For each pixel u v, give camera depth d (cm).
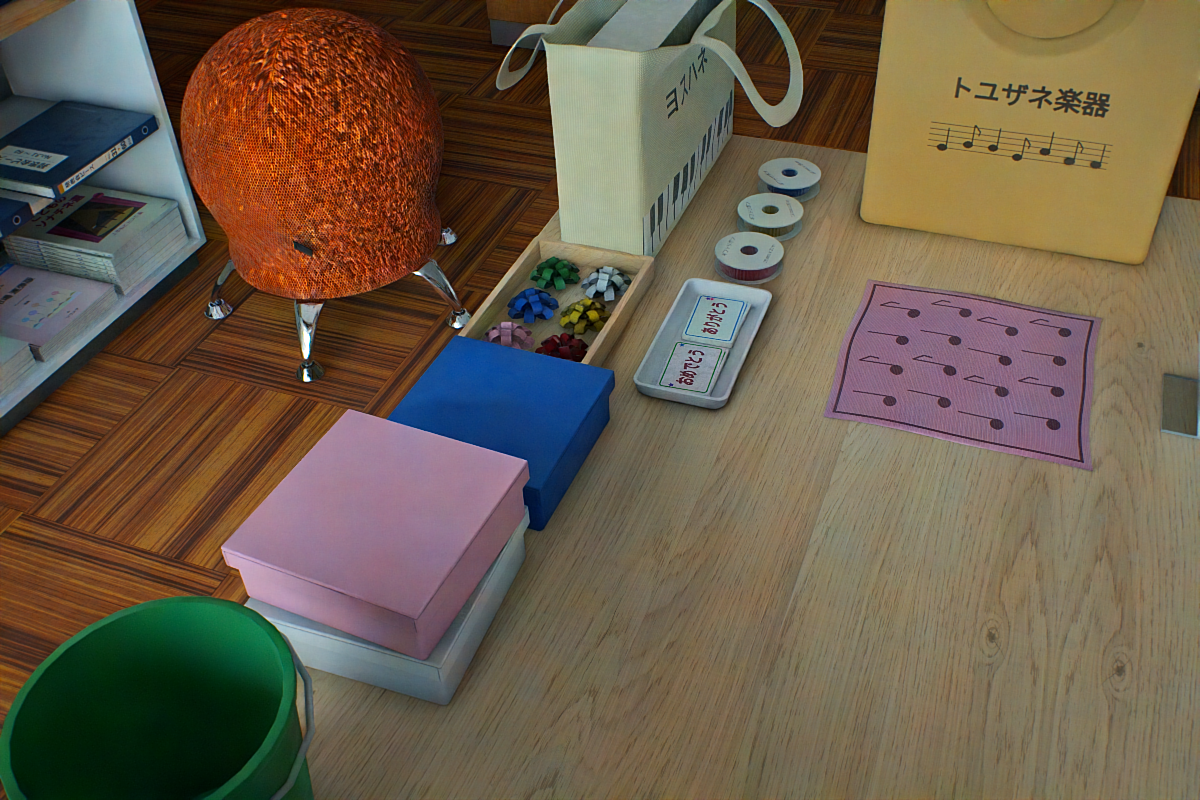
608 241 133.4
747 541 102.2
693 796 83.5
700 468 109.6
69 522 209.3
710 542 102.3
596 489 108.0
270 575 87.1
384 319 253.4
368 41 221.3
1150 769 83.6
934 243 137.4
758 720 88.1
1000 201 133.2
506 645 94.6
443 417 107.6
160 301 262.4
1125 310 125.7
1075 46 108.4
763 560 100.4
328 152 213.3
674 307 126.4
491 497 90.7
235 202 219.6
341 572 85.3
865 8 374.2
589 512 105.8
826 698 89.4
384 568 85.4
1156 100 120.1
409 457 94.6
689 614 96.2
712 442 112.3
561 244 135.3
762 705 89.1
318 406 231.5
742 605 96.7
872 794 83.0
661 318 128.2
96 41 239.7
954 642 92.9
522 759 86.4
